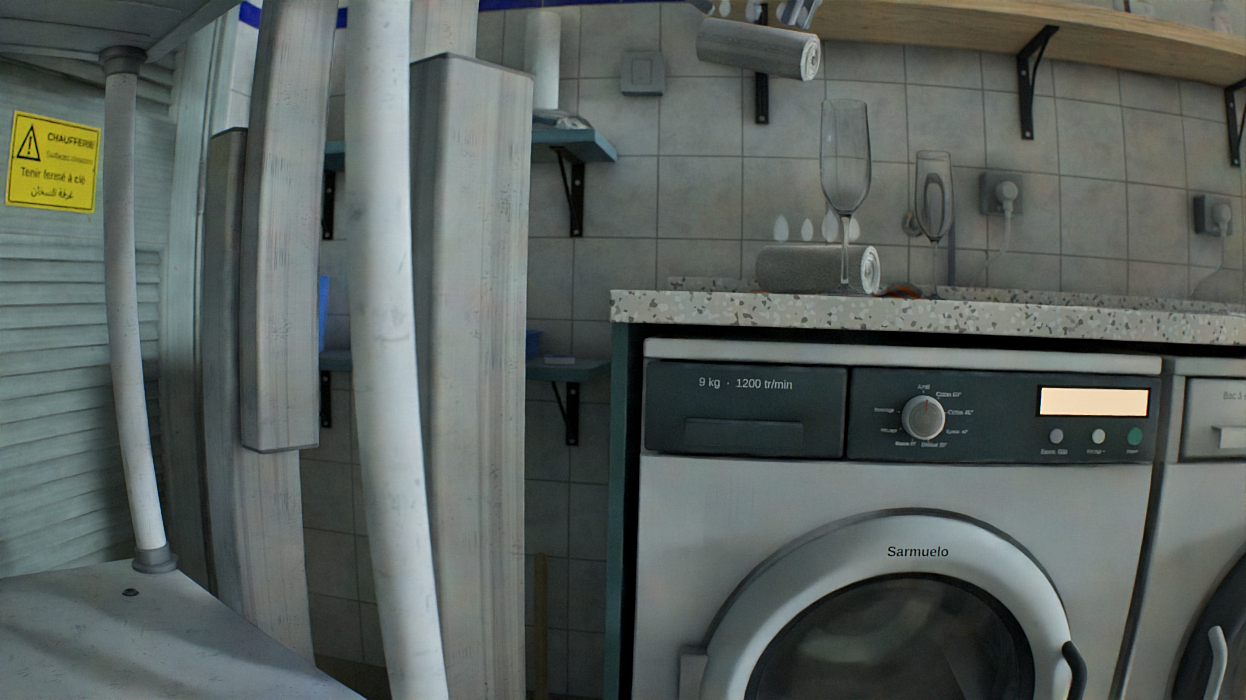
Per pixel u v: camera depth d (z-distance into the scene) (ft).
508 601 1.768
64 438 3.486
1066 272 4.352
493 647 1.735
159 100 4.048
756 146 4.643
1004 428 2.642
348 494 5.225
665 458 2.872
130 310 2.175
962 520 2.722
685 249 4.751
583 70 4.795
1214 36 3.414
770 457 2.850
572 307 4.891
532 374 4.271
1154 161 4.189
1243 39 3.367
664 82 4.714
